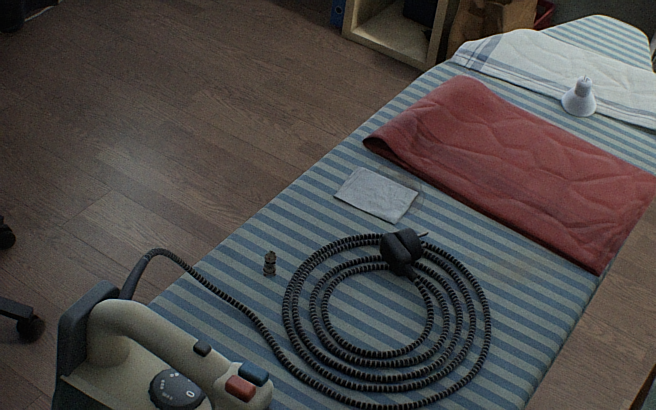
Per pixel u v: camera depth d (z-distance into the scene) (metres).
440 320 0.910
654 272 2.312
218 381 0.666
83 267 2.105
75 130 2.501
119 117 2.568
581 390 1.982
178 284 0.907
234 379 0.659
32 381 1.835
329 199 1.035
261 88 2.755
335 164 1.085
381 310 0.912
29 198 2.266
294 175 2.454
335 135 2.612
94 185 2.332
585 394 1.974
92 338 0.724
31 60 2.748
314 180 1.058
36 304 1.999
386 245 0.948
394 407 0.812
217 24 3.023
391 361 0.853
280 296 0.911
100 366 0.740
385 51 2.972
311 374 0.839
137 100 2.641
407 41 3.003
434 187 1.073
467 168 1.096
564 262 0.997
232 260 0.942
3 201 2.245
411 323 0.902
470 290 0.947
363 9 3.015
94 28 2.928
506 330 0.908
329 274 0.934
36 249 2.131
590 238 1.021
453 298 0.928
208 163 2.453
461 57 1.309
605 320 2.159
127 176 2.374
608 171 1.127
